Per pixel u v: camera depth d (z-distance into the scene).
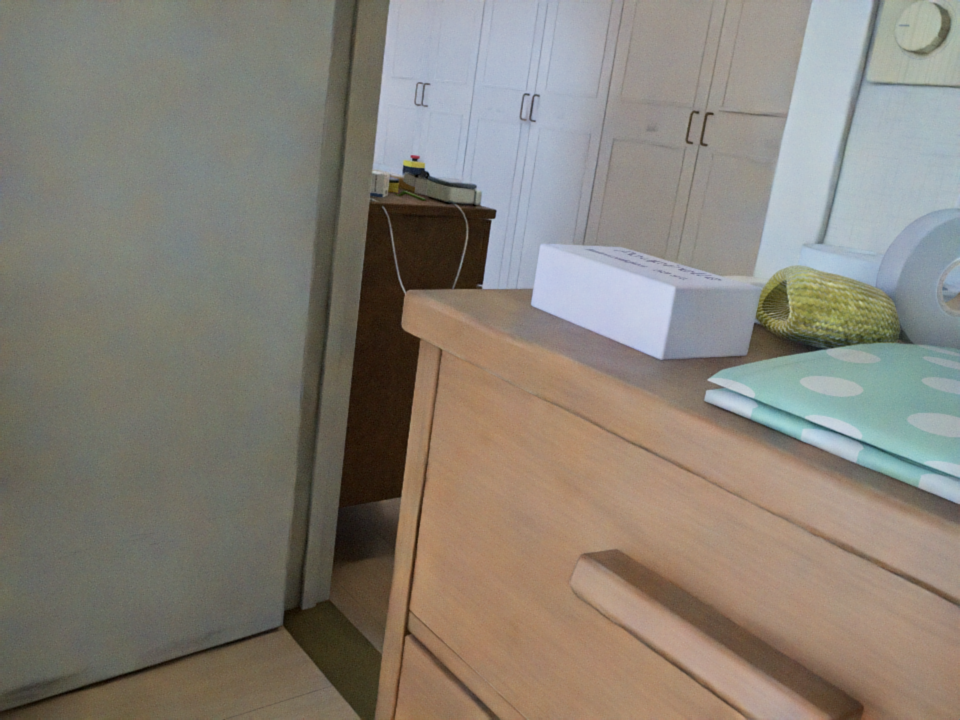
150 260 1.325
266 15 1.334
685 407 0.316
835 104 0.760
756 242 2.704
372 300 1.791
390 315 1.828
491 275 3.733
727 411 0.317
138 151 1.269
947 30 0.684
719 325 0.390
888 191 0.739
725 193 2.783
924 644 0.259
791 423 0.298
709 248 2.843
